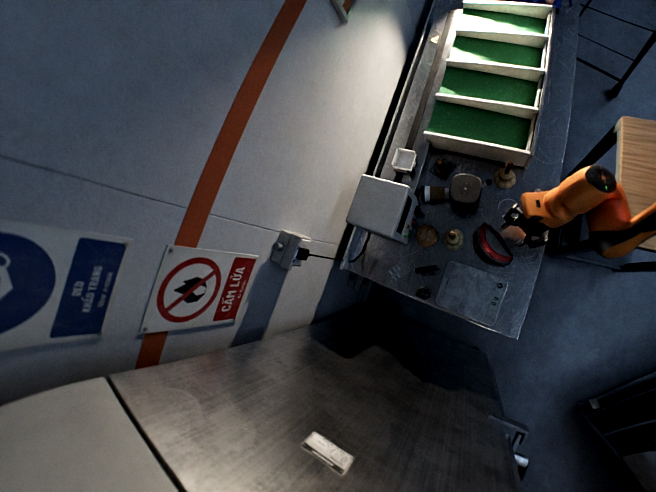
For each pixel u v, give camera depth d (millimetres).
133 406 339
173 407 375
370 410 579
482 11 1082
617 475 1047
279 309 902
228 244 643
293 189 811
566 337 1321
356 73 946
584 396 1193
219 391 463
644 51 1150
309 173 861
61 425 268
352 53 891
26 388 325
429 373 895
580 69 1649
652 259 1226
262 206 715
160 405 367
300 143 785
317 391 588
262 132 650
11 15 244
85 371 391
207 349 652
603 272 1326
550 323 1377
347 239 1237
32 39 261
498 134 945
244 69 556
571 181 522
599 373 1195
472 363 1134
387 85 1192
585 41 1673
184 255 539
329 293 1218
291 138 746
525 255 874
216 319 656
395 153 1022
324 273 1125
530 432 1247
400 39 1189
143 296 476
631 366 1139
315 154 862
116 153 385
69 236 344
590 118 1554
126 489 238
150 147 432
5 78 251
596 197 477
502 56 1007
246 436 382
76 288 363
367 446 454
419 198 1080
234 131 578
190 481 271
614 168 1428
